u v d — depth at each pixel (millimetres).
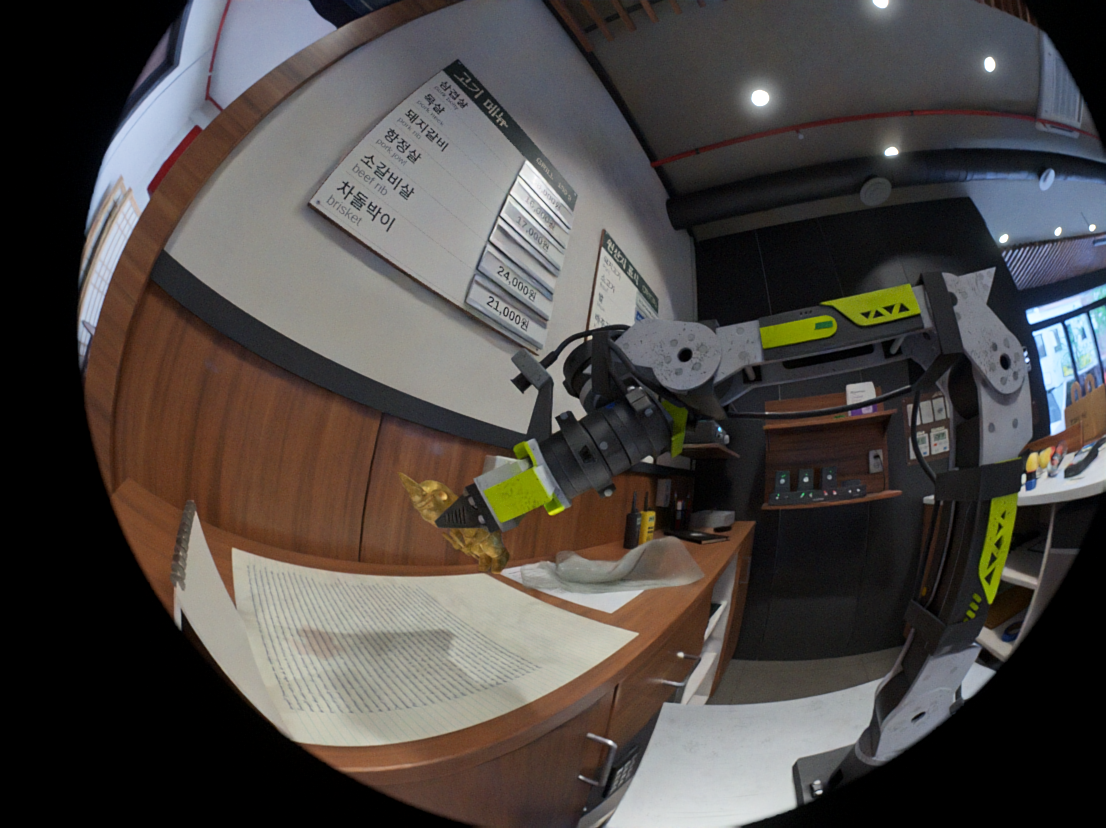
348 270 378
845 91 1112
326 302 343
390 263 437
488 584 376
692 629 395
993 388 94
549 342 779
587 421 246
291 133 269
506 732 75
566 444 231
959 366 134
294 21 501
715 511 1379
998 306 950
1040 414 515
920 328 144
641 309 1258
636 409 232
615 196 1259
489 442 560
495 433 577
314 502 264
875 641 606
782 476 1295
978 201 1229
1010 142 649
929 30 510
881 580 819
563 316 844
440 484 217
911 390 177
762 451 1543
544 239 790
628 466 238
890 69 865
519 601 338
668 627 299
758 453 1550
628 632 279
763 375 248
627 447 232
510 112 743
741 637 1030
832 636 778
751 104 1376
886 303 163
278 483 227
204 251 169
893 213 1636
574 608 346
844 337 174
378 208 415
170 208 99
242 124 178
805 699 135
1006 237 1293
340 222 356
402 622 187
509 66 748
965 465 106
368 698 56
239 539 134
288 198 284
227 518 136
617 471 234
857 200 1740
